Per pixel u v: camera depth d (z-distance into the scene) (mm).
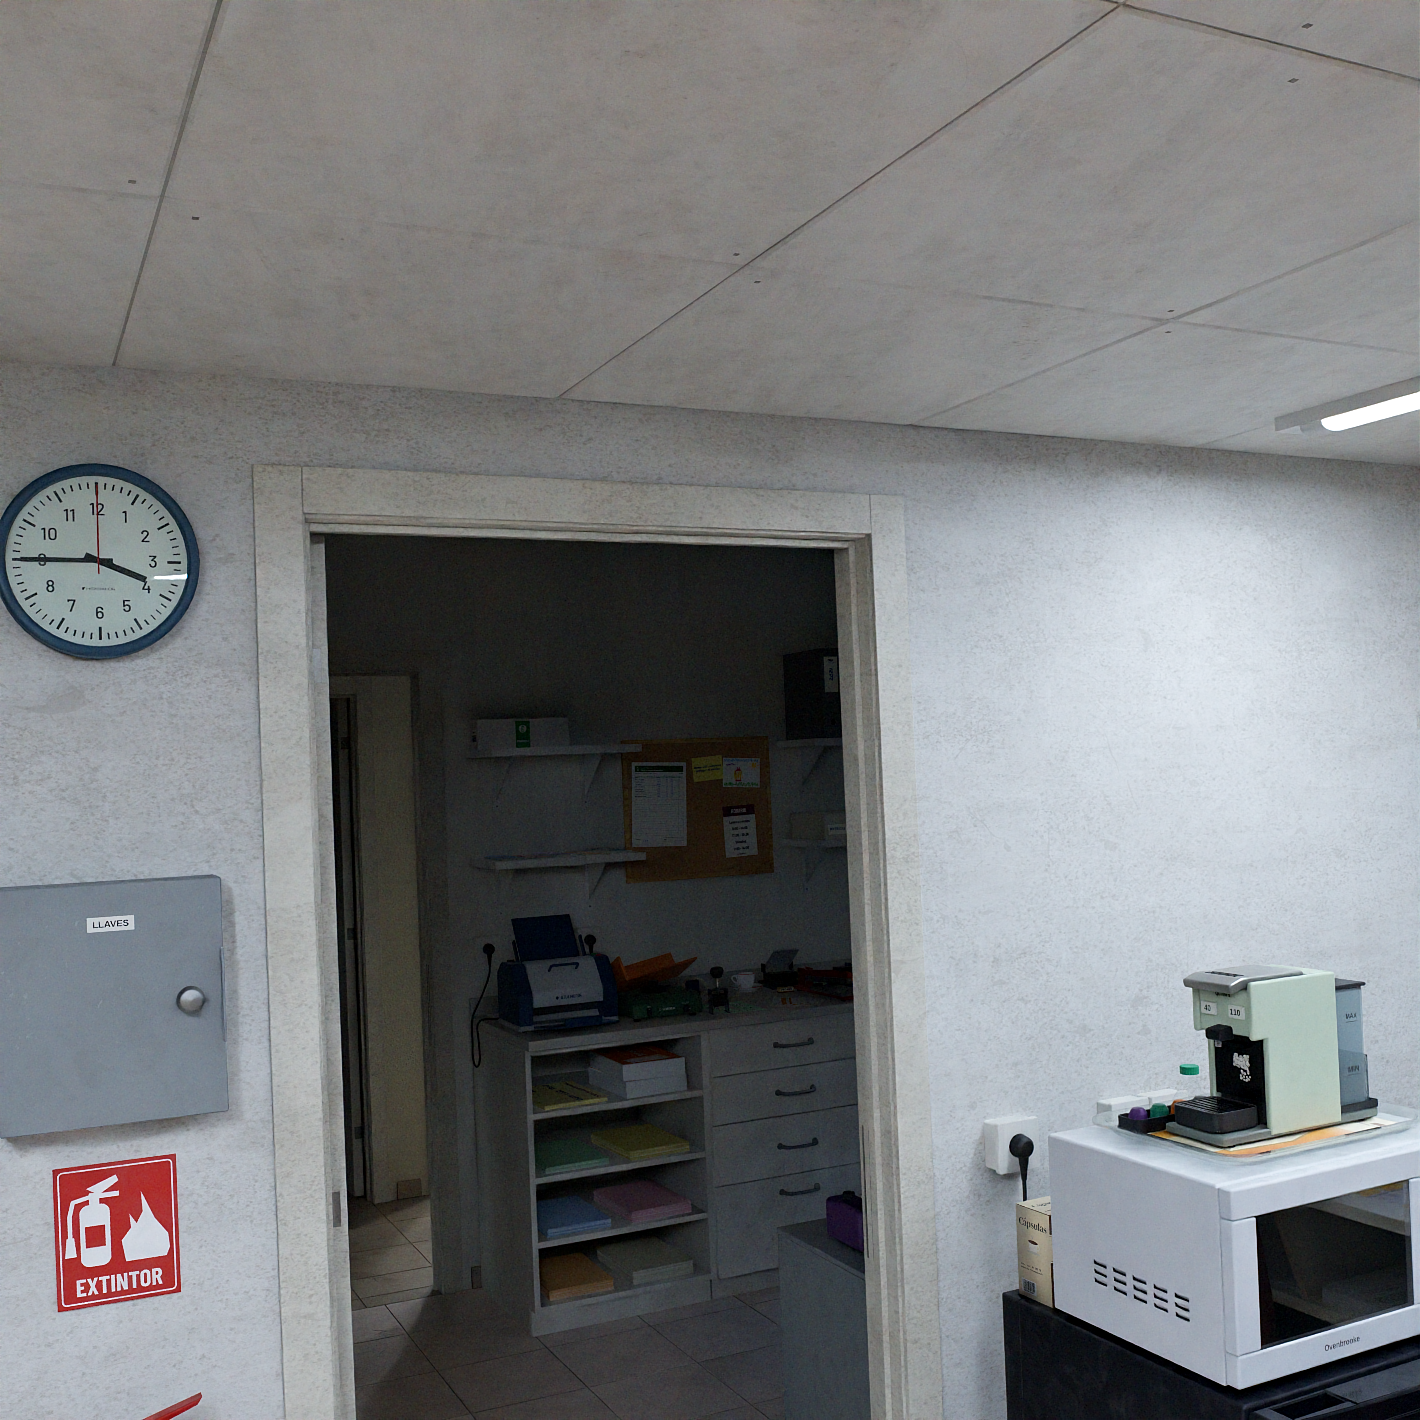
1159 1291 2017
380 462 2107
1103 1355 2108
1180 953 2695
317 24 1092
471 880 5010
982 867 2516
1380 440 2757
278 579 2027
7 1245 1850
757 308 1825
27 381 1911
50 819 1898
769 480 2376
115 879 1928
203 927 1905
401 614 4952
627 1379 4139
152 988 1875
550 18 1100
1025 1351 2269
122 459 1957
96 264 1569
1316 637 2883
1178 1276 1984
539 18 1099
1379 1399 1875
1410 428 2660
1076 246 1644
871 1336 2482
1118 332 1988
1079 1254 2167
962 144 1358
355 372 2032
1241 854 2771
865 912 2452
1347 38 1174
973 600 2535
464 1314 4699
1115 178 1452
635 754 5279
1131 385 2278
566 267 1648
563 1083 4847
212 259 1572
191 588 1951
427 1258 5271
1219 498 2791
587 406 2247
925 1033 2438
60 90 1174
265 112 1233
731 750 5443
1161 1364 2014
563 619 5198
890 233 1583
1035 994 2551
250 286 1663
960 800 2504
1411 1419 1894
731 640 5477
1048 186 1467
